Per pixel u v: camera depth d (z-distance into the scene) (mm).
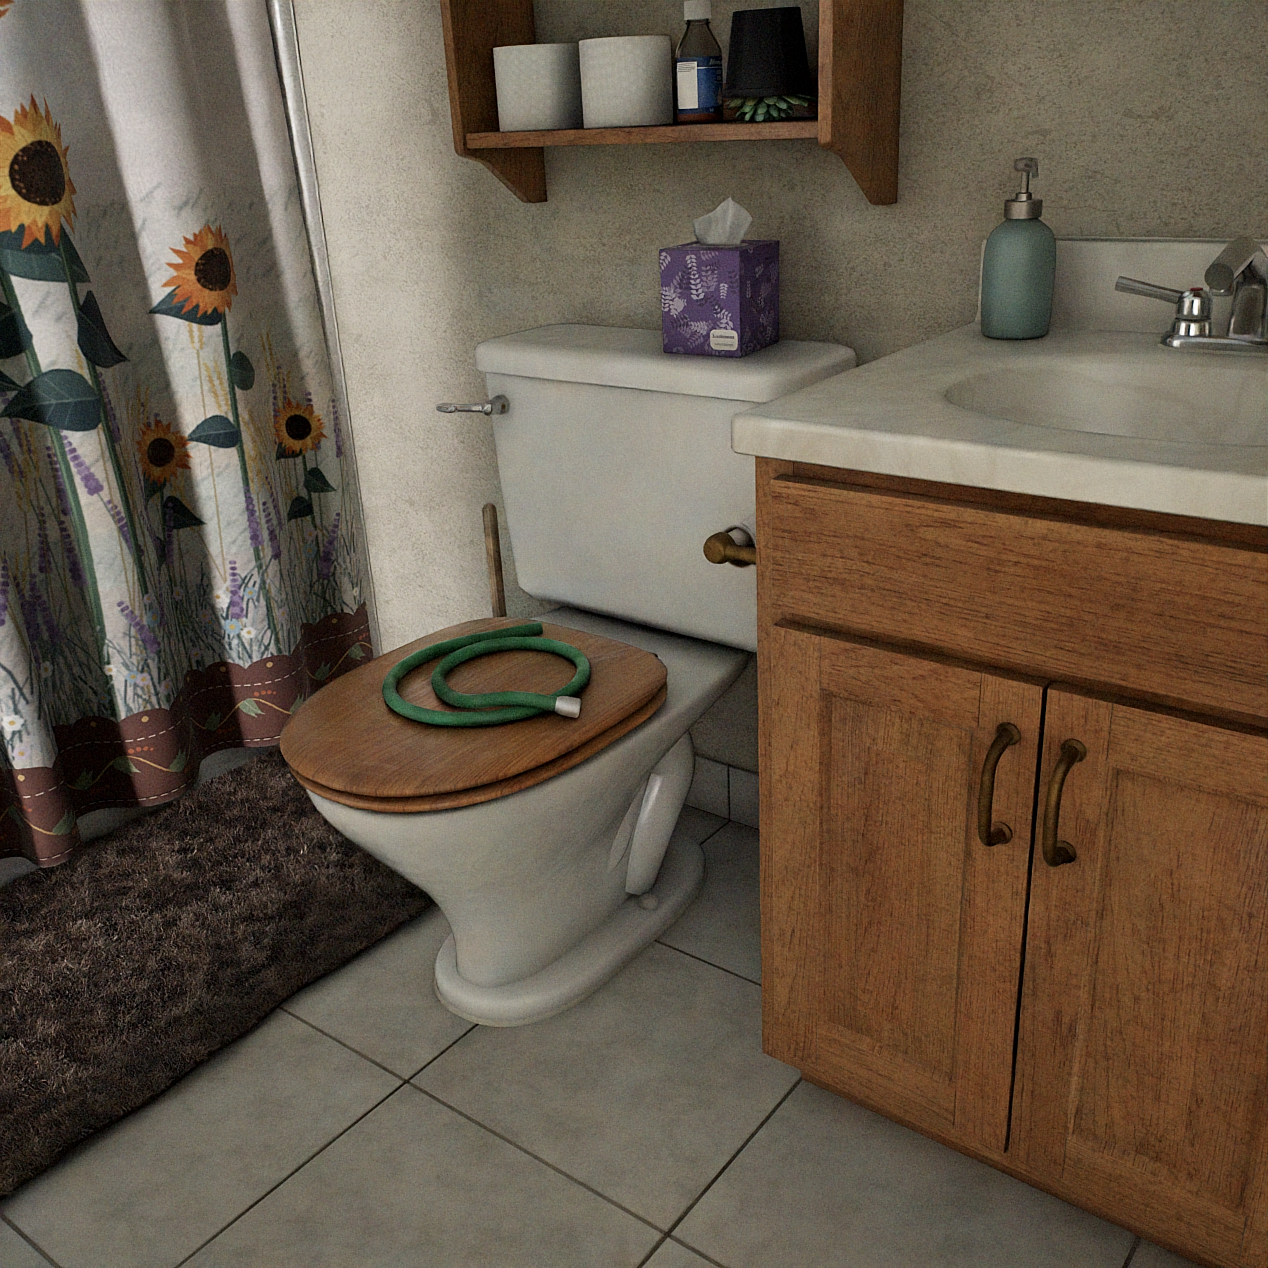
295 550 2265
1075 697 1007
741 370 1501
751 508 1567
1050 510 988
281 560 2157
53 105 1791
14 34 1688
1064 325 1431
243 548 2094
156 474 2013
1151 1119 1099
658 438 1616
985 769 1032
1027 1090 1169
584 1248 1295
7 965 1754
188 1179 1407
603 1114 1464
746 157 1636
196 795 2159
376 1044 1593
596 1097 1490
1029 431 1015
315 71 2057
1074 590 978
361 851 1982
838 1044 1298
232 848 2015
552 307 1919
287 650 2201
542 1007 1617
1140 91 1333
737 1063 1531
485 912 1559
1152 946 1041
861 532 1076
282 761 2272
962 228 1495
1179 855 1000
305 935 1787
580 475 1723
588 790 1464
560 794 1425
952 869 1145
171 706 2039
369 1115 1481
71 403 1818
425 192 1998
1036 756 1047
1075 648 993
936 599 1054
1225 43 1272
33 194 1732
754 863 1926
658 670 1558
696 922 1795
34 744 1837
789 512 1115
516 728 1423
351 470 2324
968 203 1481
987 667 1062
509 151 1775
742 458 1547
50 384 1801
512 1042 1584
